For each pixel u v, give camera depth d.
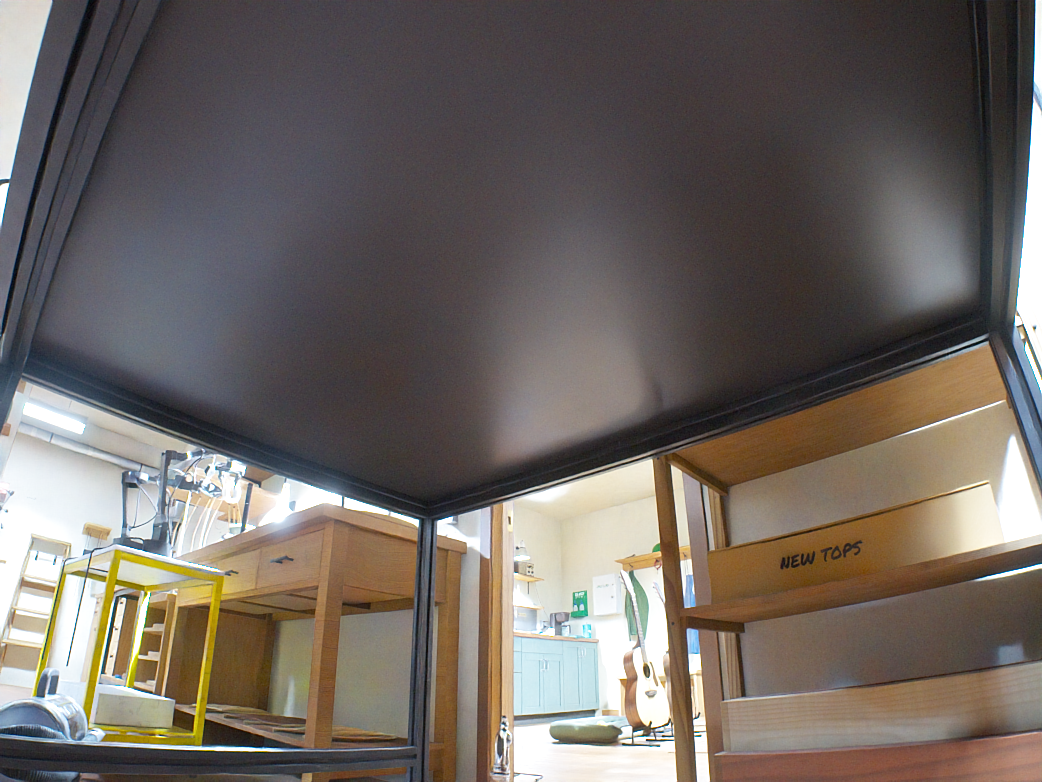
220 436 1.290
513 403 1.180
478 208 0.713
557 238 0.761
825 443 1.360
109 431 5.601
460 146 0.629
